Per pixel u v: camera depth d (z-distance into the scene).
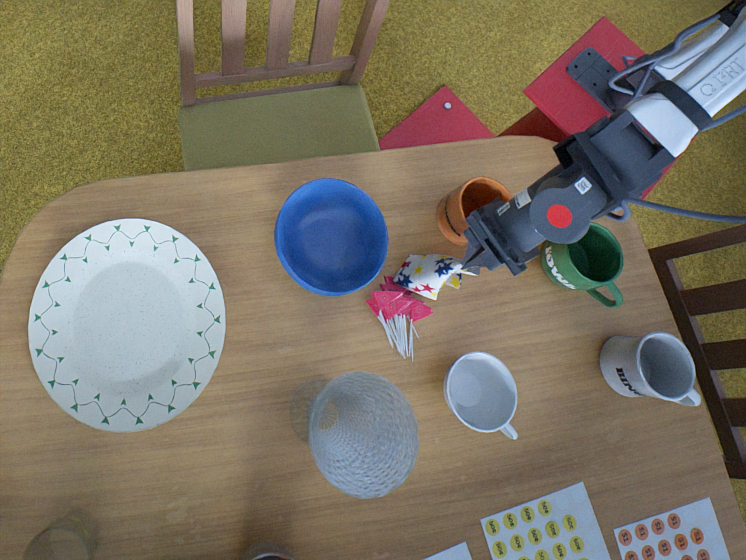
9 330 0.802
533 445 0.751
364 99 1.309
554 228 0.599
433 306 0.837
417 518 0.708
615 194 0.597
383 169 0.935
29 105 1.753
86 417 0.724
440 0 1.987
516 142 0.964
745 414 0.902
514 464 0.739
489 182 0.843
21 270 0.842
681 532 0.696
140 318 0.800
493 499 0.719
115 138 1.714
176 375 0.760
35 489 0.711
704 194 1.681
